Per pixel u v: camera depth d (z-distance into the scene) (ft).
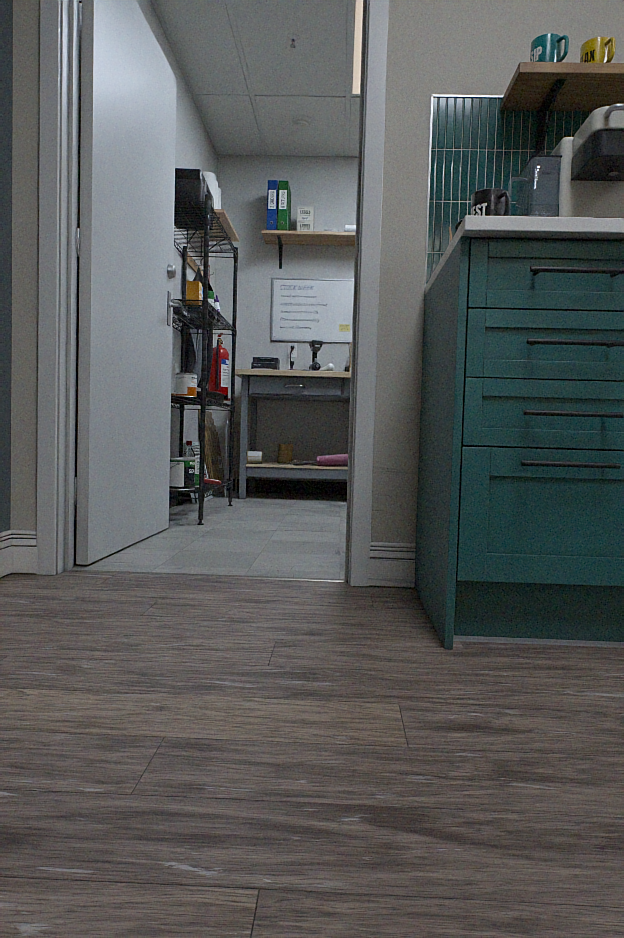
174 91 9.539
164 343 9.440
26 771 2.814
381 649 4.574
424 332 6.304
